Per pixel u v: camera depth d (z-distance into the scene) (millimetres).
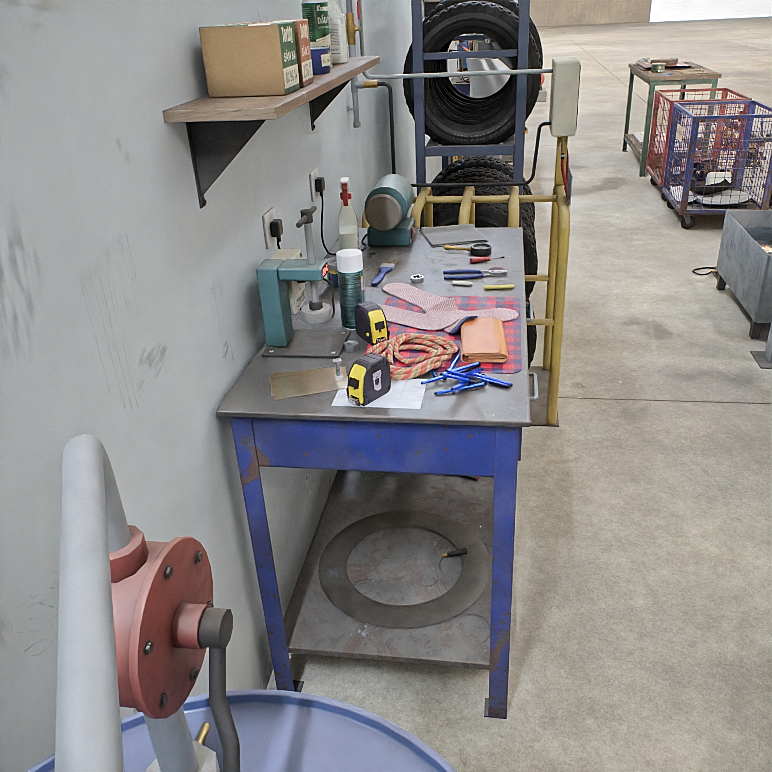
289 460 1523
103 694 304
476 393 1476
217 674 597
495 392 1476
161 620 570
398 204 2224
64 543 393
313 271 1595
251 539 1637
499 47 6256
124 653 543
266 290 1633
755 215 4060
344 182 2113
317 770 734
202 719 793
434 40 2994
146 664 548
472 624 1835
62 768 275
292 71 1390
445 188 3758
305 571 2035
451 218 3329
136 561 566
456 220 3329
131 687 549
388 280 2090
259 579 1694
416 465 1482
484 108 3465
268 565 1668
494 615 1638
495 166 4054
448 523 2175
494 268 2129
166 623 579
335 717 787
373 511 2258
